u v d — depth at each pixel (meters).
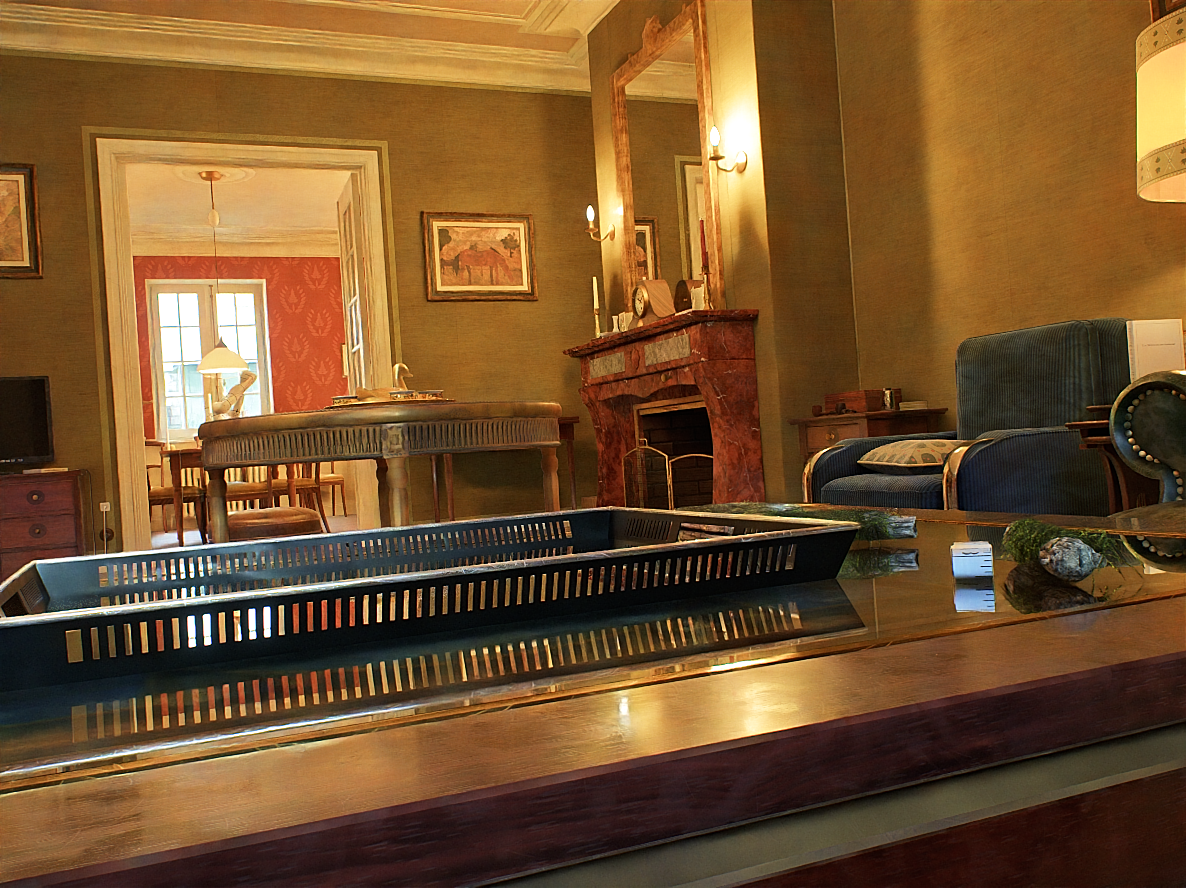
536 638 0.547
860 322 4.348
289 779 0.302
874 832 0.337
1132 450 1.494
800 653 0.421
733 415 4.318
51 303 5.507
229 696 0.457
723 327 4.313
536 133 6.586
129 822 0.274
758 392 4.369
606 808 0.294
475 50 6.177
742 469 4.326
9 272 5.408
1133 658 0.379
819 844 0.329
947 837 0.345
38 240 5.451
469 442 2.257
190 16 5.497
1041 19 3.382
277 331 11.292
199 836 0.260
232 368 8.808
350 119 6.140
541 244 6.575
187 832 0.263
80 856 0.252
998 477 2.690
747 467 4.335
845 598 0.608
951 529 0.961
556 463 2.688
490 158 6.464
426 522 6.236
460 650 0.528
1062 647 0.405
